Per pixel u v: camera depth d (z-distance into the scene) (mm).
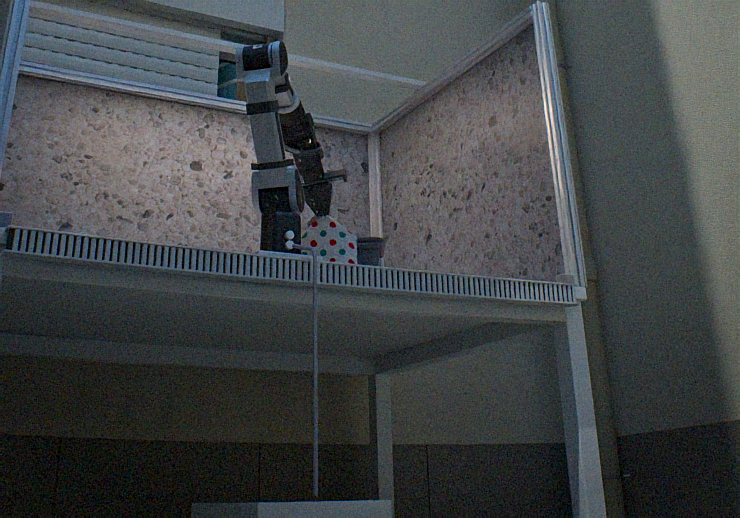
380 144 2954
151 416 2348
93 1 2903
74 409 2263
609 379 2833
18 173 2397
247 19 3094
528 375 2979
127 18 2931
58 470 2171
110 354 2238
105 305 1860
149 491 2250
